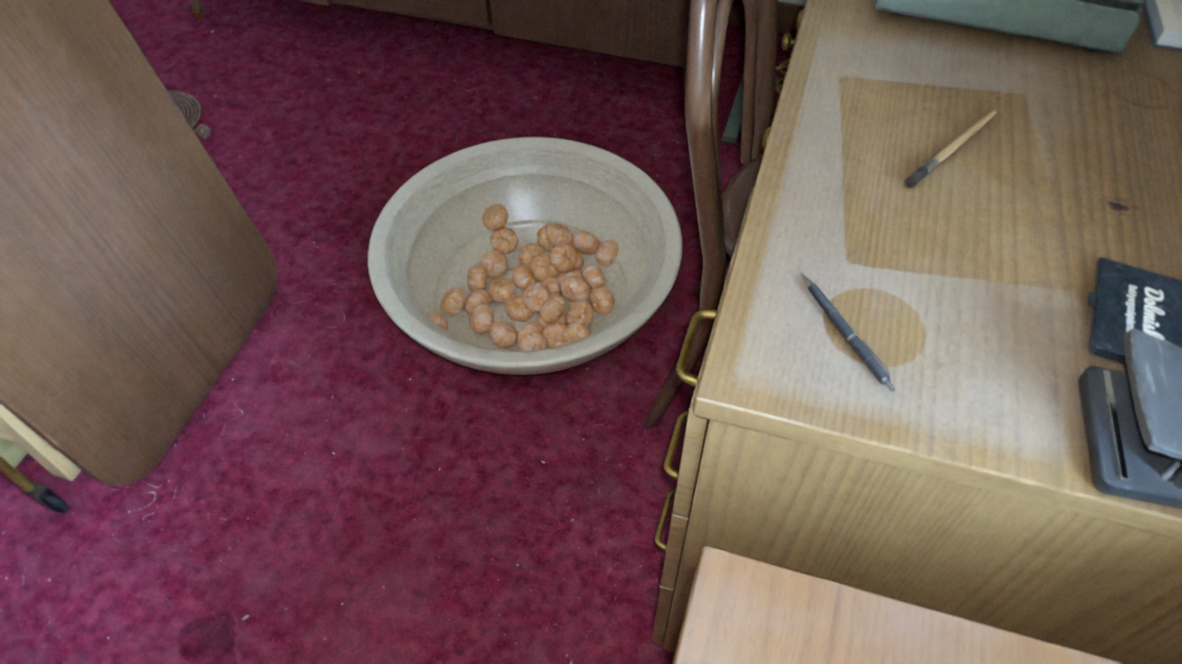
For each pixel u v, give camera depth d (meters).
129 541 1.402
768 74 1.264
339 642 1.298
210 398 1.582
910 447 0.647
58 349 1.277
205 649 1.291
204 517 1.430
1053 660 0.537
